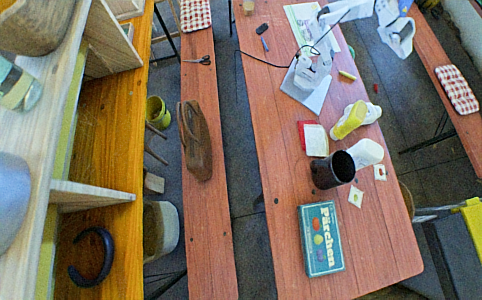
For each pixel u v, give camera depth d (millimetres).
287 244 464
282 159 530
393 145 1356
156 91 1513
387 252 450
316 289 430
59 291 425
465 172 1283
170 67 1586
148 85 1533
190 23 1059
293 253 457
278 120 566
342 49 656
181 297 1073
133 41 677
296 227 475
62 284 430
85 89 614
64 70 292
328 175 408
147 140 1382
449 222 642
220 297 672
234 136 1383
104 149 544
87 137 557
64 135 393
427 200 1224
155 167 1319
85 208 468
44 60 300
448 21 1787
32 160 241
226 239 736
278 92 596
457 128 894
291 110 577
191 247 726
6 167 207
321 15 387
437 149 1344
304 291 430
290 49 652
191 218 759
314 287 432
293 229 474
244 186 1276
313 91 587
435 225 641
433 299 669
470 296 562
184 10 1091
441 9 1836
